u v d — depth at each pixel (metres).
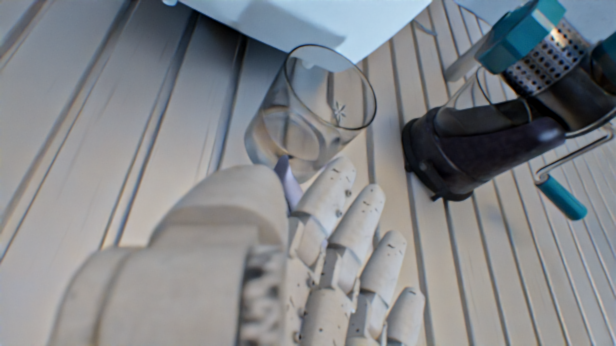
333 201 0.113
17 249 0.201
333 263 0.112
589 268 0.506
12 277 0.194
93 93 0.267
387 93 0.463
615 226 0.624
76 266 0.210
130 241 0.231
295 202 0.245
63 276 0.205
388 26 0.291
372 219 0.129
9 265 0.195
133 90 0.284
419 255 0.359
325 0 0.272
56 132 0.249
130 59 0.297
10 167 0.218
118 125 0.264
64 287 0.203
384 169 0.389
